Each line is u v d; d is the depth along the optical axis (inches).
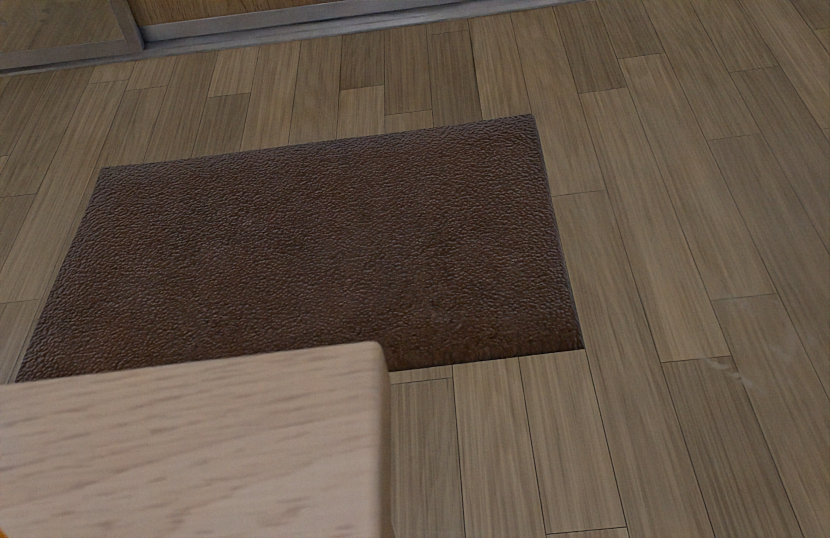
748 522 28.20
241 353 35.65
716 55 47.90
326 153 45.16
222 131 48.59
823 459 29.50
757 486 29.07
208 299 38.25
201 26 55.88
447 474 30.79
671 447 30.50
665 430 31.02
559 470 30.36
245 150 46.98
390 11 55.92
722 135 42.77
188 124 49.52
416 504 30.09
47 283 41.00
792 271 35.76
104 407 11.47
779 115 43.34
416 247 39.01
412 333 35.25
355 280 37.94
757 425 30.73
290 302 37.48
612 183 41.19
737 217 38.45
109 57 55.91
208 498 10.25
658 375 32.78
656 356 33.44
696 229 38.22
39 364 36.68
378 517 9.85
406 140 45.13
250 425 10.94
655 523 28.54
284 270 39.02
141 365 35.86
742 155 41.48
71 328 38.00
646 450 30.53
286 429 10.83
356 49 53.39
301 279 38.45
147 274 39.94
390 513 10.66
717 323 34.26
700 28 50.10
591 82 47.58
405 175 42.98
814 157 40.72
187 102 51.26
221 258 40.13
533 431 31.64
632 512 28.91
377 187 42.57
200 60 54.71
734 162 41.18
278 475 10.36
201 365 11.78
